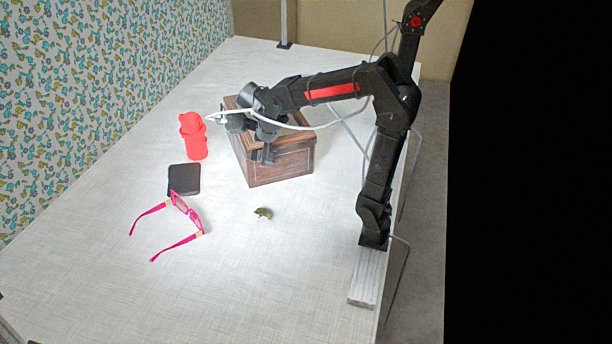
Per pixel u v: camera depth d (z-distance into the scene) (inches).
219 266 36.85
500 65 63.79
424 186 90.98
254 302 34.24
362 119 55.13
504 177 49.64
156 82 55.53
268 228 40.35
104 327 32.29
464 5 111.25
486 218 53.88
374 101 27.95
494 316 43.08
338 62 67.58
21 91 36.22
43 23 36.95
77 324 32.42
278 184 45.14
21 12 34.70
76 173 44.67
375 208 34.58
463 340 52.92
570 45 37.63
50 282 35.22
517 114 49.62
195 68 64.86
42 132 39.27
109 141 48.79
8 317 32.73
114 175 45.62
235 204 42.70
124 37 47.60
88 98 44.11
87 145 45.41
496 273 45.29
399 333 65.04
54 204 42.09
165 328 32.35
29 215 39.79
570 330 27.58
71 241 38.58
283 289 35.23
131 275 35.93
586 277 26.95
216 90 59.93
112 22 45.24
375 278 35.51
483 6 92.07
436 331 65.44
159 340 31.61
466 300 55.45
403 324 66.20
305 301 34.42
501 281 43.14
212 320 32.94
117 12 45.67
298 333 32.29
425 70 126.01
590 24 34.28
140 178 45.35
